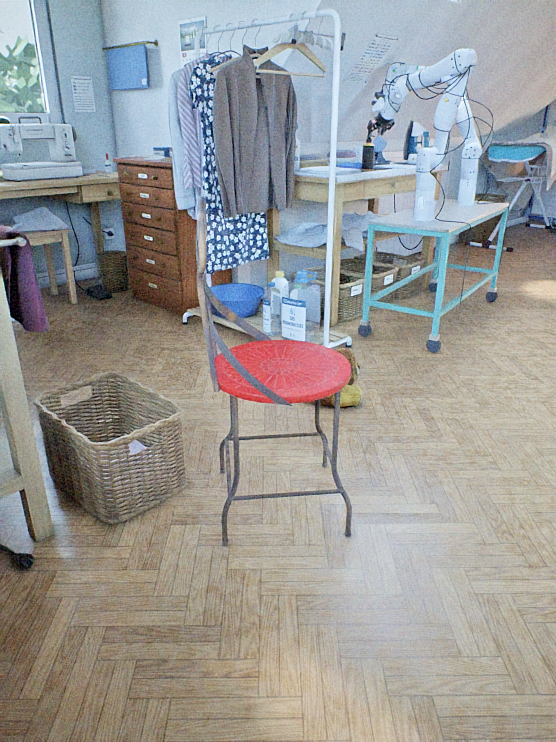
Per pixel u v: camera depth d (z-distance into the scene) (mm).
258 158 2620
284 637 1247
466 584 1389
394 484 1769
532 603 1335
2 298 1273
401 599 1346
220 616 1299
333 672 1168
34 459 1446
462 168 3173
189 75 2544
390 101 2657
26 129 3078
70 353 2754
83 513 1638
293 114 2707
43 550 1497
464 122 3096
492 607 1324
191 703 1106
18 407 1375
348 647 1223
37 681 1148
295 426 2103
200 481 1783
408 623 1282
